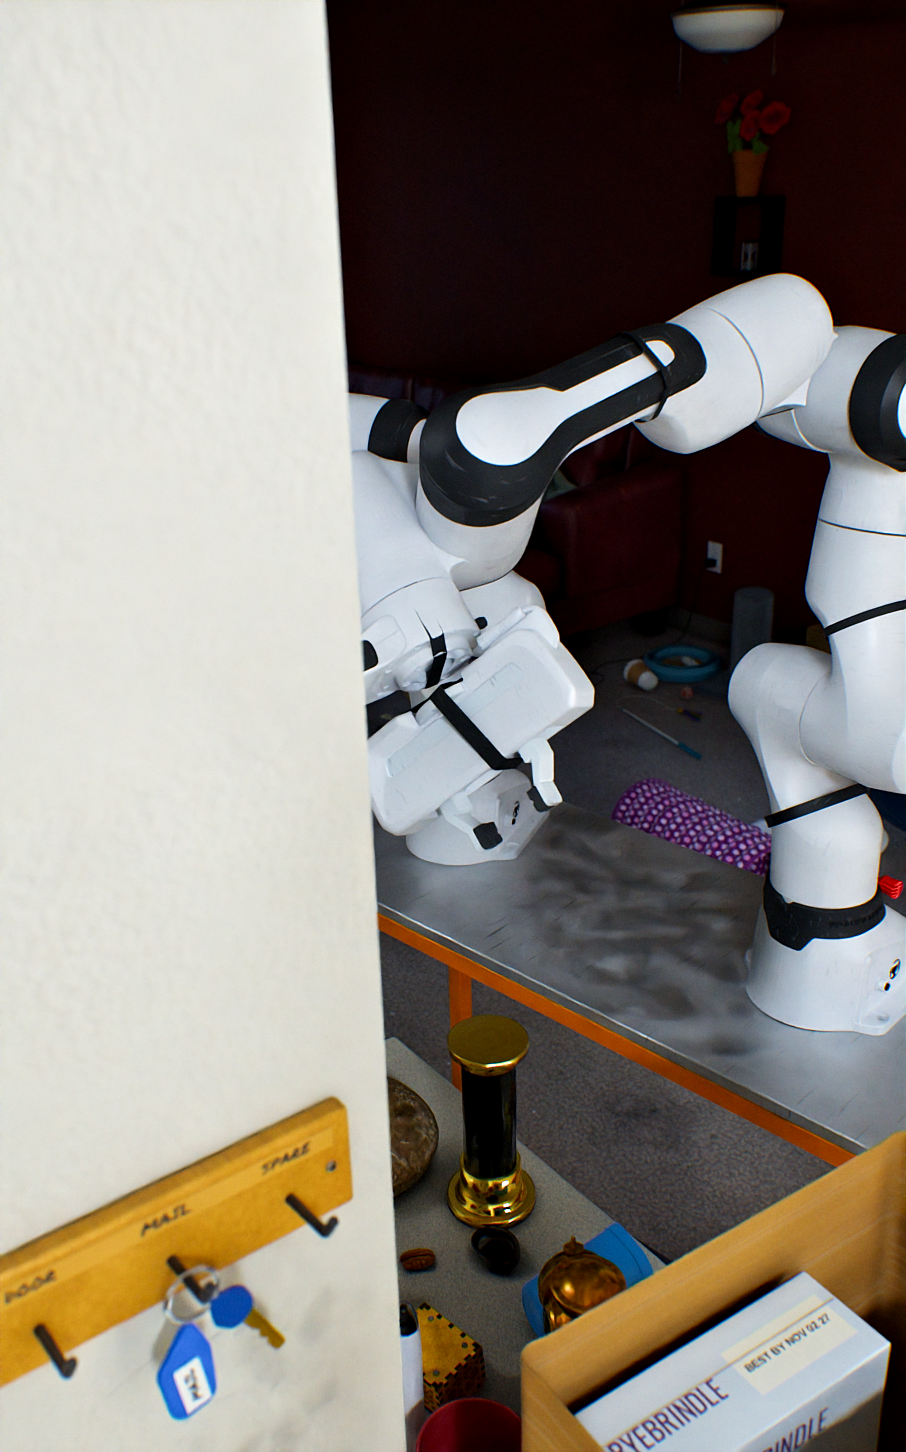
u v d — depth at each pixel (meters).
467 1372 1.078
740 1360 0.774
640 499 5.080
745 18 3.076
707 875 1.758
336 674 0.573
